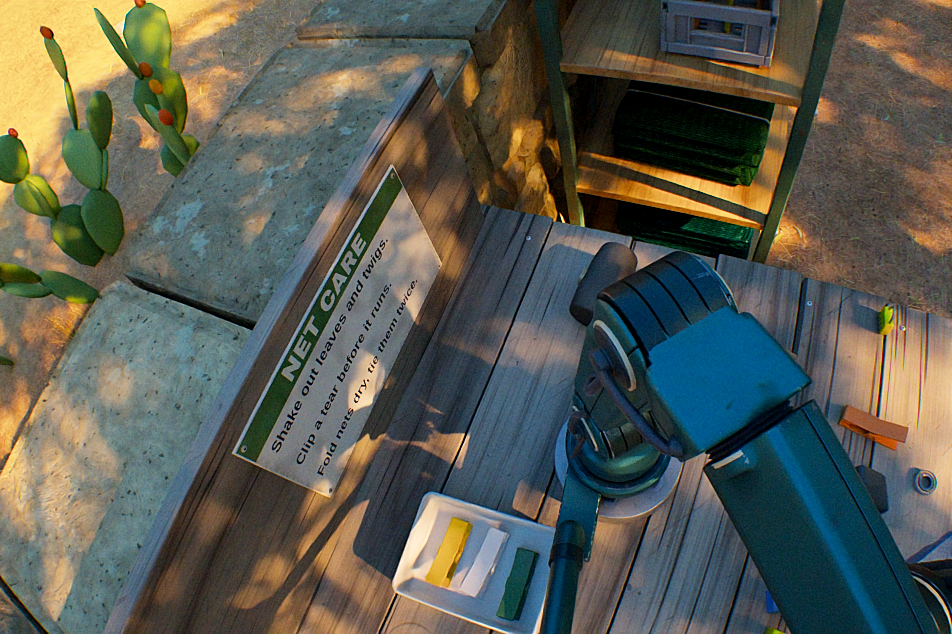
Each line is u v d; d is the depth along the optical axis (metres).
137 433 0.618
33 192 2.139
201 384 0.627
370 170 0.568
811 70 0.757
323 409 0.592
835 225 1.622
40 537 0.583
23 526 0.598
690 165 1.209
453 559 0.626
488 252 0.844
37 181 2.162
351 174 0.562
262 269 0.688
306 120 0.813
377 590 0.647
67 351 0.728
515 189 1.144
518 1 0.889
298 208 0.722
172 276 0.737
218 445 0.461
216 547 0.482
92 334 0.723
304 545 0.622
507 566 0.622
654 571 0.581
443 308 0.813
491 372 0.755
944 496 0.516
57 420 0.667
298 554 0.614
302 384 0.548
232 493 0.490
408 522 0.680
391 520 0.687
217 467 0.465
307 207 0.718
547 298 0.782
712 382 0.218
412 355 0.760
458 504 0.652
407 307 0.708
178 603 0.445
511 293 0.800
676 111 1.145
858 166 1.698
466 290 0.821
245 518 0.514
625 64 0.944
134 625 0.399
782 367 0.210
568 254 0.807
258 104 0.873
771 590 0.201
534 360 0.743
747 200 1.159
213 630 0.497
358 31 0.919
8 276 1.922
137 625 0.402
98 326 0.726
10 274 1.917
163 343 0.673
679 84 0.911
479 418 0.724
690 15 0.835
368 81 0.821
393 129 0.585
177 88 1.769
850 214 1.624
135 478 0.589
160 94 1.712
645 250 0.778
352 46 0.907
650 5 1.015
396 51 0.845
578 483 0.567
